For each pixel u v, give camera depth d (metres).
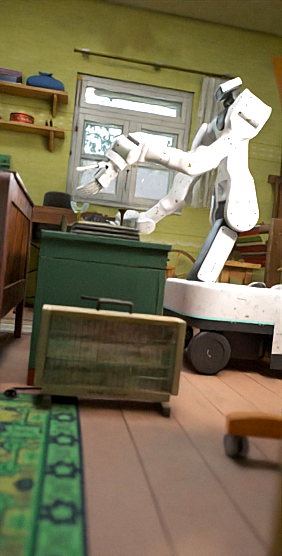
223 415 1.336
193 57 3.744
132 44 3.659
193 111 3.765
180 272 3.811
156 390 1.288
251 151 3.863
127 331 1.319
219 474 0.930
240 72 3.815
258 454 1.059
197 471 0.934
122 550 0.648
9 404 1.211
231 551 0.673
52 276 1.413
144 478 0.877
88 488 0.815
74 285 1.425
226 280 2.931
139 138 1.773
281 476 0.396
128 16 3.643
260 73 3.844
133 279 1.455
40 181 3.591
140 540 0.676
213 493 0.847
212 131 2.177
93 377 1.295
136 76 3.676
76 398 1.327
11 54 3.512
